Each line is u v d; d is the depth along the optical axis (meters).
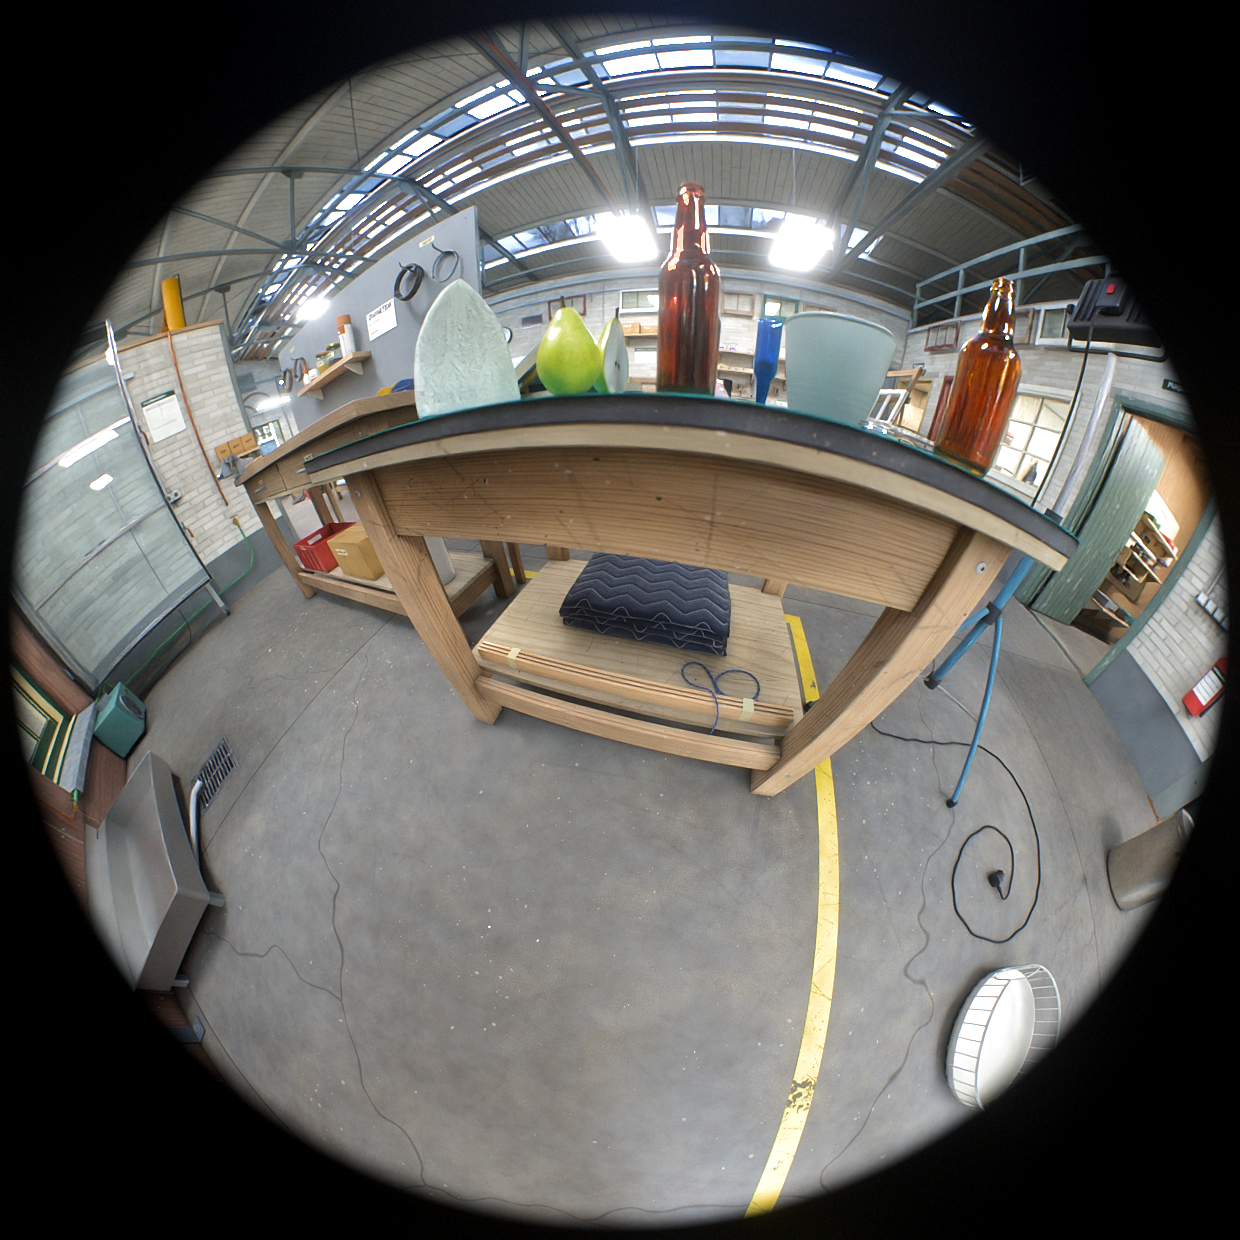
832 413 0.384
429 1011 0.236
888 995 0.198
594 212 2.414
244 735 0.629
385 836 0.530
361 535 0.989
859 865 0.467
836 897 0.423
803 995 0.268
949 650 0.999
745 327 3.432
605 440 0.195
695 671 0.712
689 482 0.254
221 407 0.804
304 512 3.459
